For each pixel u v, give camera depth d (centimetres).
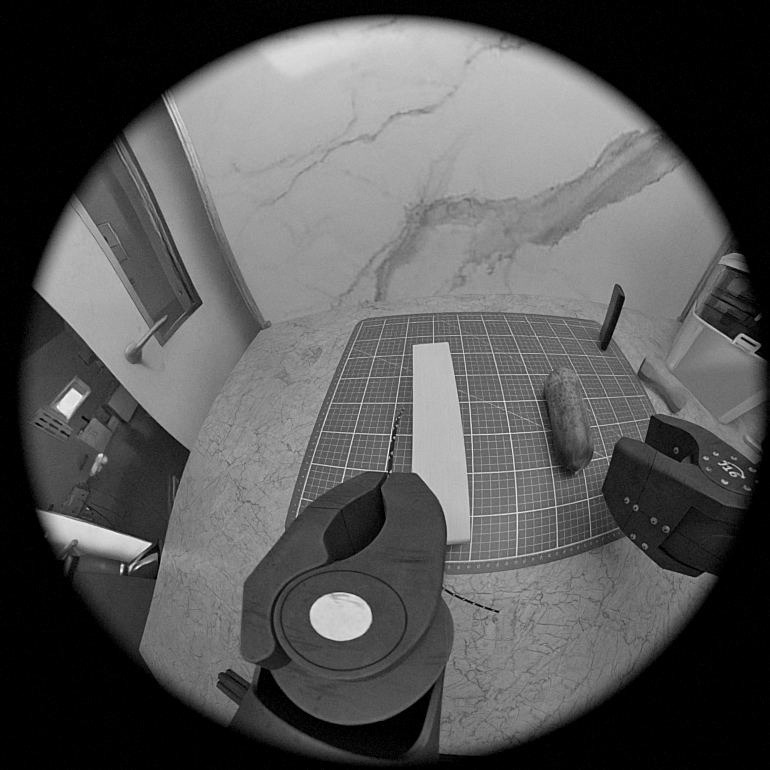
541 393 27.7
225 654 7.7
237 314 67.3
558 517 16.8
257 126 15.2
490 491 21.3
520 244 37.2
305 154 23.8
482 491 21.5
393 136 21.6
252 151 19.9
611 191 17.0
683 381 17.7
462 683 6.6
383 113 17.0
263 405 37.0
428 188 31.1
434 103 14.4
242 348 71.5
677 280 22.0
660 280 25.7
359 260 45.5
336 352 42.6
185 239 34.8
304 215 36.1
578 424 18.4
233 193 27.4
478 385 31.0
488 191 29.2
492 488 21.4
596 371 27.6
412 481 11.7
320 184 30.4
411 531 7.3
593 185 18.3
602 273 34.6
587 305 41.1
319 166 26.7
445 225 37.4
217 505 24.4
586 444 16.7
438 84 10.9
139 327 27.2
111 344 19.3
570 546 14.0
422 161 26.1
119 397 202.2
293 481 26.3
